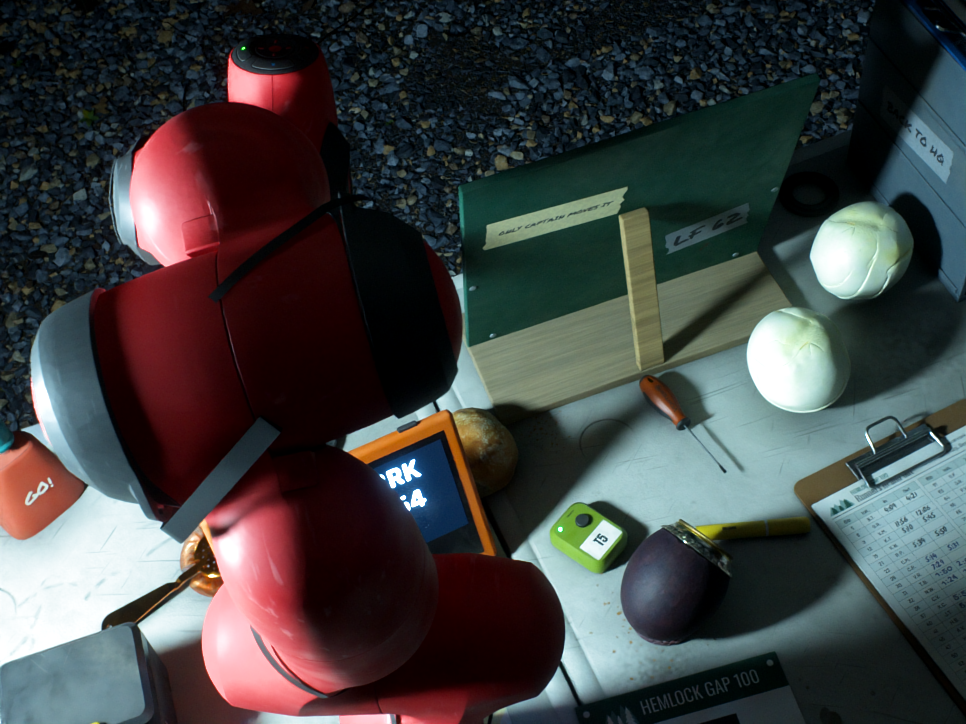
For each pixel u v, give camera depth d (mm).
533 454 1412
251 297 625
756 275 1514
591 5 3019
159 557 1377
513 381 1455
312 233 652
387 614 708
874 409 1408
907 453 1364
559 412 1442
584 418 1434
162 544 1386
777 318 1373
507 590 890
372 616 696
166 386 621
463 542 1305
